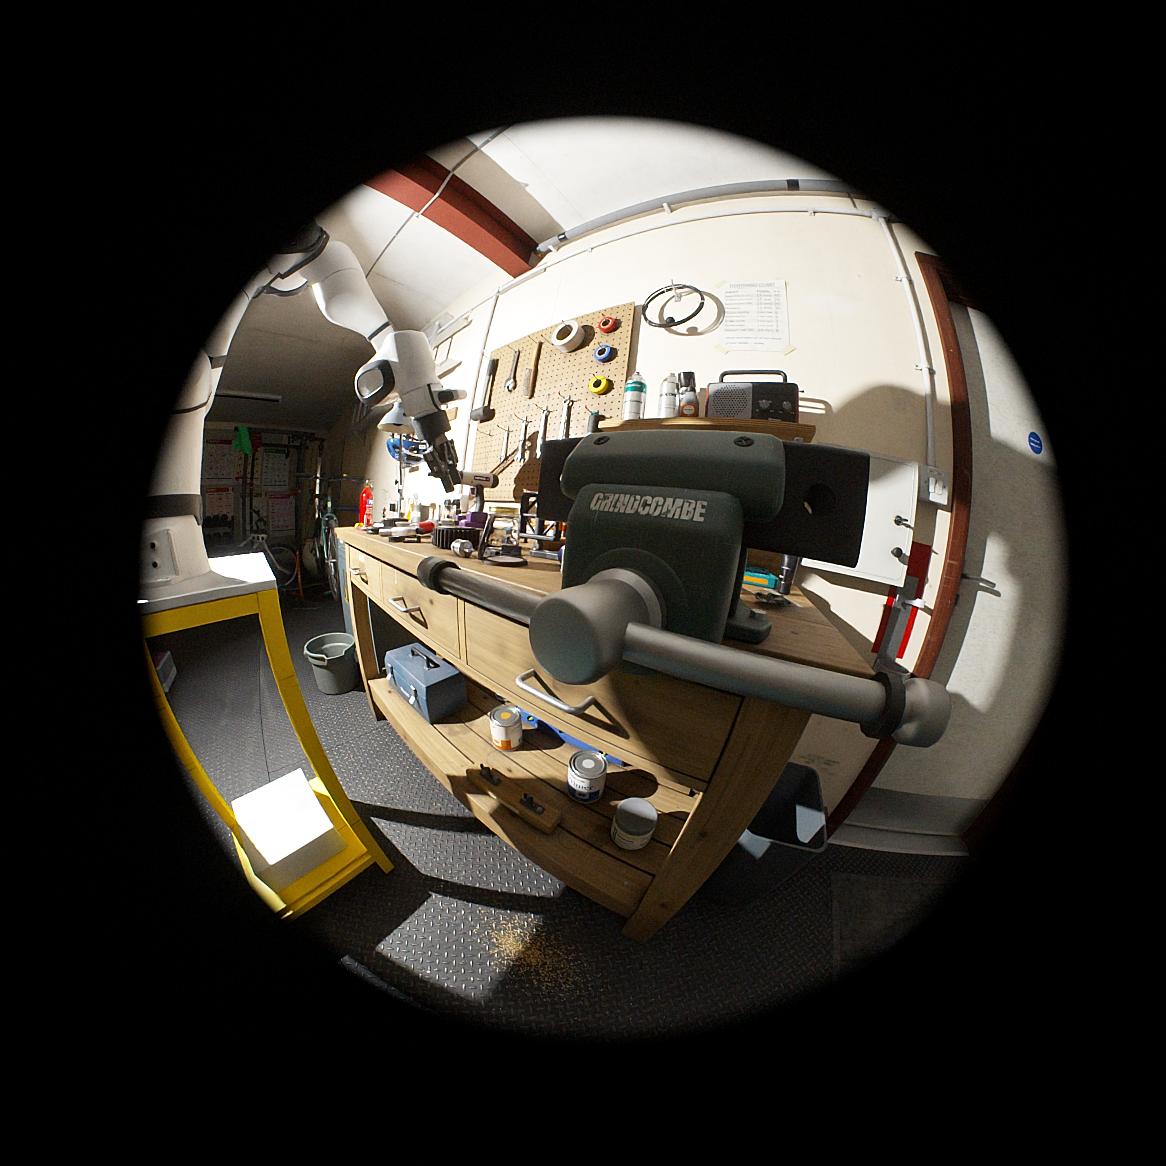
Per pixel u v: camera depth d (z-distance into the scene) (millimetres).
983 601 408
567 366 859
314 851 284
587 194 546
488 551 480
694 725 264
